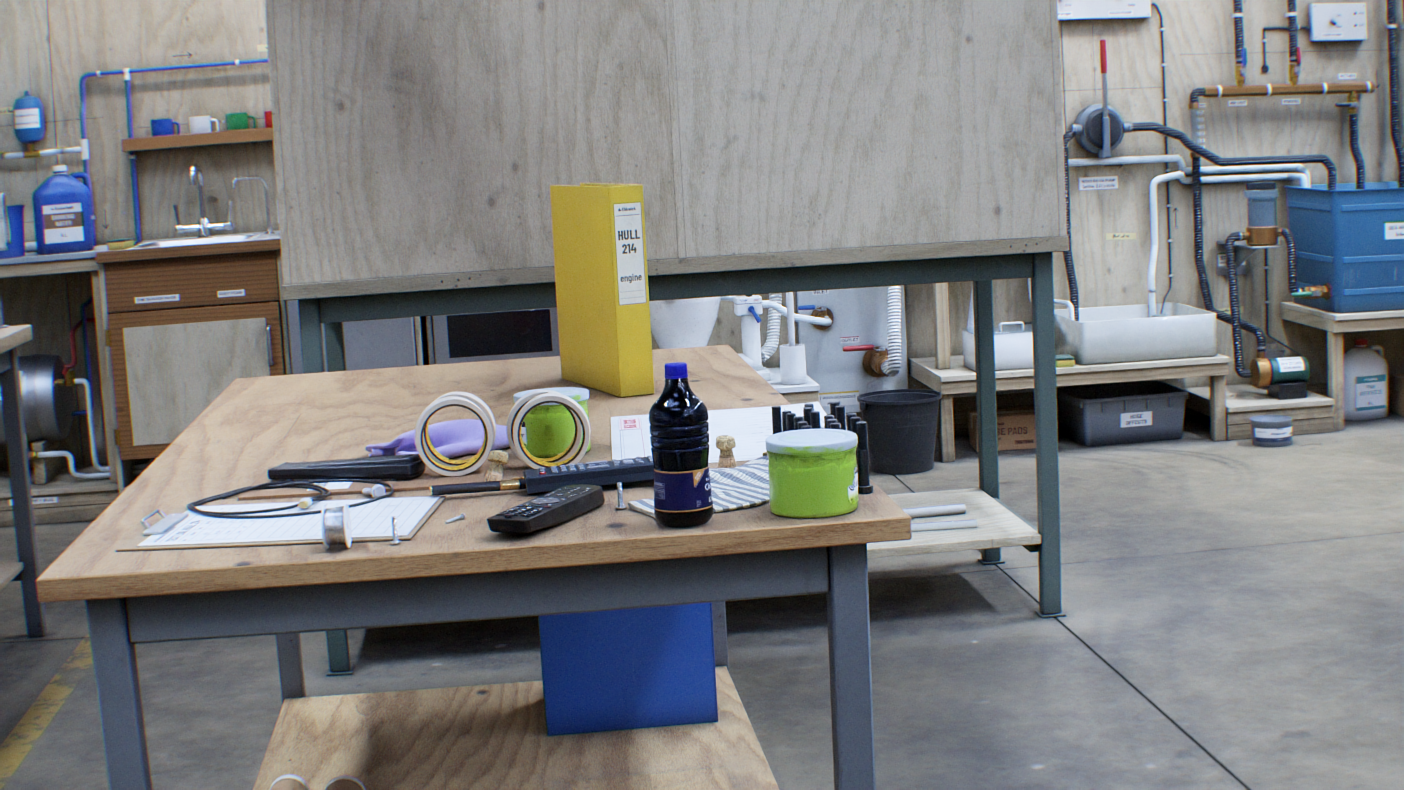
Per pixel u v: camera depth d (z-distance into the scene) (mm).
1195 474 6302
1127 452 6760
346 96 4277
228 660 4651
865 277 4516
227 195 6833
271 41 4240
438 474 2387
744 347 6845
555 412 2471
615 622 3213
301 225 4305
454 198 4337
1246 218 7287
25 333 4826
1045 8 4434
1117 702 3976
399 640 4774
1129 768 3574
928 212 4468
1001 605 4809
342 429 2818
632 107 4356
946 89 4433
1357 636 4324
